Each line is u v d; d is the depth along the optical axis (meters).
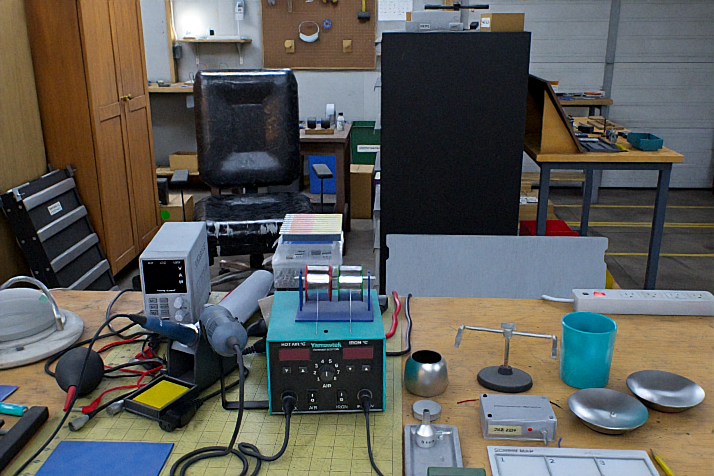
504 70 2.685
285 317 0.976
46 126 3.390
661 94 5.644
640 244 4.443
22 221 3.005
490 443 0.890
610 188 5.907
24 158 3.200
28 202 3.004
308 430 0.915
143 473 0.825
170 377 1.010
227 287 3.750
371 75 5.798
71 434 0.909
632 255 4.234
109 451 0.867
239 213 3.428
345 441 0.891
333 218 1.251
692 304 1.265
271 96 3.650
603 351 0.994
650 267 2.972
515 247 2.852
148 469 0.832
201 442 0.890
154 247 1.174
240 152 3.699
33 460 0.855
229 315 0.938
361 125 5.892
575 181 5.904
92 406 0.957
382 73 2.716
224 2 5.689
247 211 3.463
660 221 2.908
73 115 3.365
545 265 2.857
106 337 1.196
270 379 0.933
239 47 5.745
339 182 4.111
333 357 0.923
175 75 5.826
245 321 1.218
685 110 5.671
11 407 0.954
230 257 4.230
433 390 0.994
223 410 0.964
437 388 0.996
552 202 5.487
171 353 1.014
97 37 3.406
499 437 0.896
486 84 2.705
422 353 1.043
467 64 2.686
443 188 2.842
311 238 1.164
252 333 1.114
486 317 1.270
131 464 0.842
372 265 4.080
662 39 5.515
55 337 1.137
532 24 5.538
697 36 5.489
